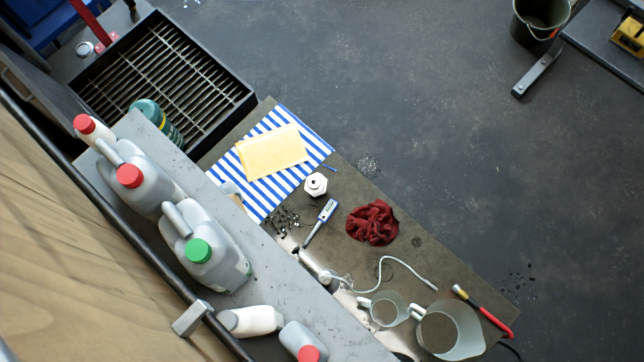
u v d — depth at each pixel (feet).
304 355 3.038
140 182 3.273
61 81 7.287
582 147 9.185
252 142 6.294
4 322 1.330
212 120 6.802
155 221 3.727
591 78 9.608
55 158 3.165
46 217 2.530
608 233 8.674
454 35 10.055
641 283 8.385
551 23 9.804
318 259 5.822
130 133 4.437
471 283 5.648
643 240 8.604
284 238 5.920
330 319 3.855
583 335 8.180
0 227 1.883
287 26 10.324
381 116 9.585
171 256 4.073
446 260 5.742
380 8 10.344
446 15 10.211
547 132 9.311
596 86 9.550
